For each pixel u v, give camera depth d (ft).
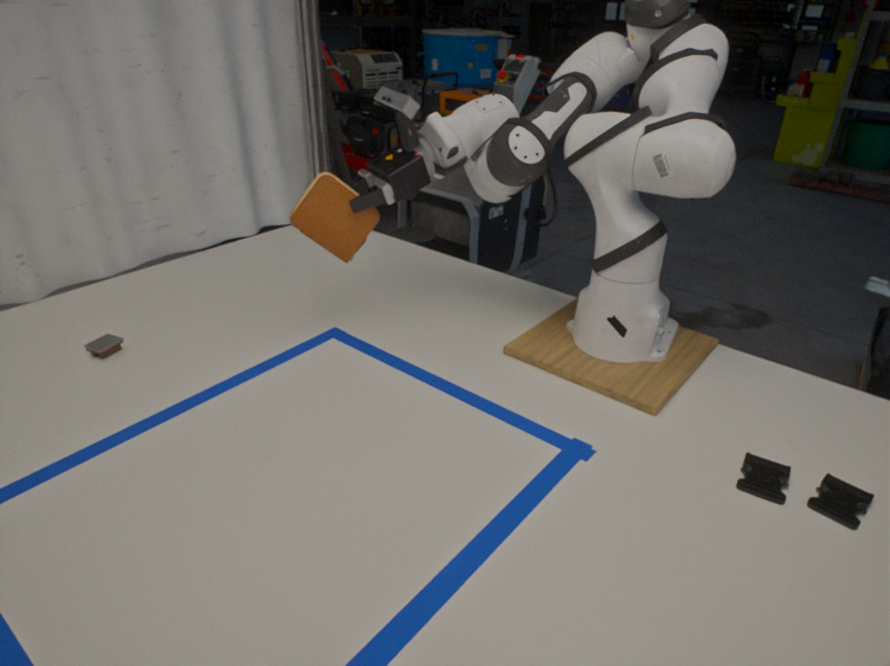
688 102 2.922
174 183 4.524
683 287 10.438
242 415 2.948
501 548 2.270
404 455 2.719
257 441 2.779
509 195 3.441
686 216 13.961
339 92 12.832
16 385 3.122
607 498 2.512
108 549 2.217
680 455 2.762
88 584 2.083
